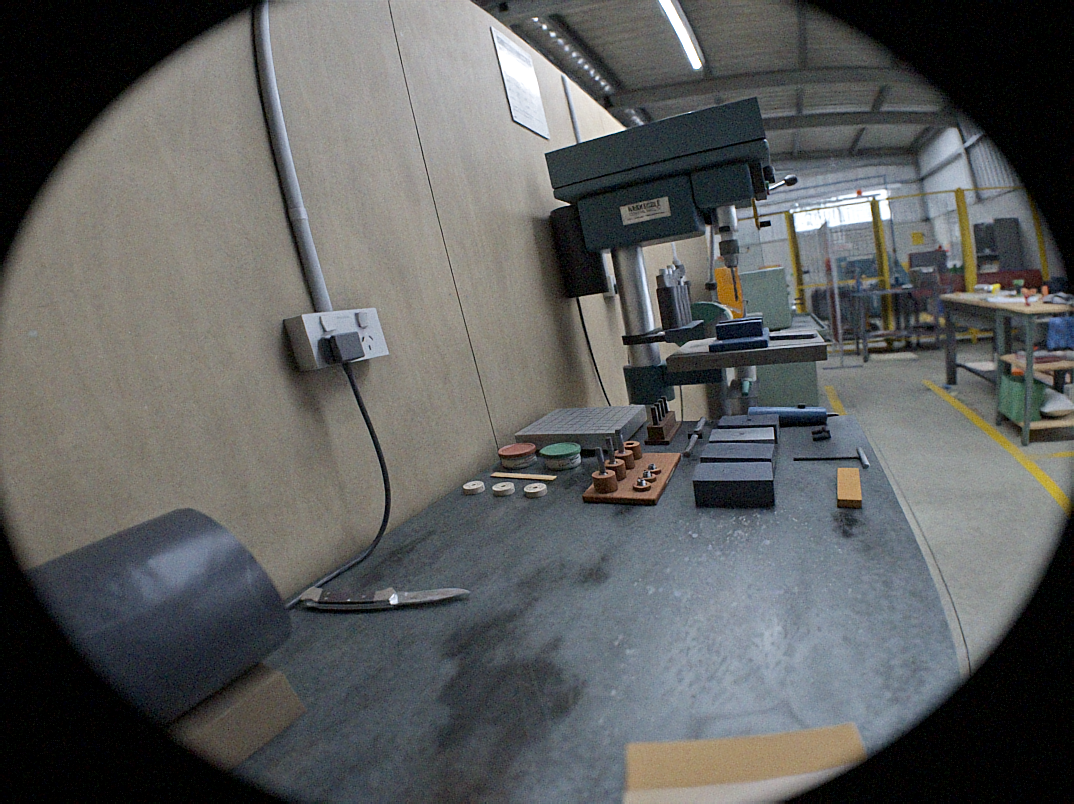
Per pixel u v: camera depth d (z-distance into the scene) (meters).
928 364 4.199
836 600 0.355
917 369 4.081
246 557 0.297
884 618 0.321
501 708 0.305
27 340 0.319
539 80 1.243
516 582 0.468
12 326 0.307
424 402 0.744
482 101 0.966
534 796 0.229
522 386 1.020
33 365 0.324
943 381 3.541
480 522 0.625
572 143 1.416
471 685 0.332
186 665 0.241
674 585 0.421
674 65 5.023
